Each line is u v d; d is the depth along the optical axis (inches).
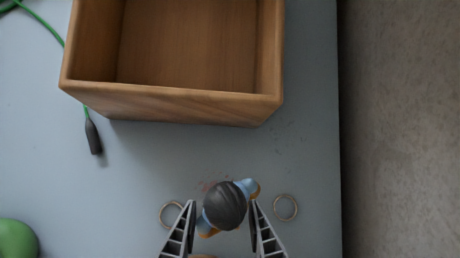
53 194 11.51
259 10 12.79
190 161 12.26
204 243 11.70
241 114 10.24
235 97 8.70
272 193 12.34
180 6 13.25
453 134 8.11
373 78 12.23
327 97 13.43
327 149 12.95
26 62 12.40
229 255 11.70
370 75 12.48
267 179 12.43
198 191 12.06
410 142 9.75
